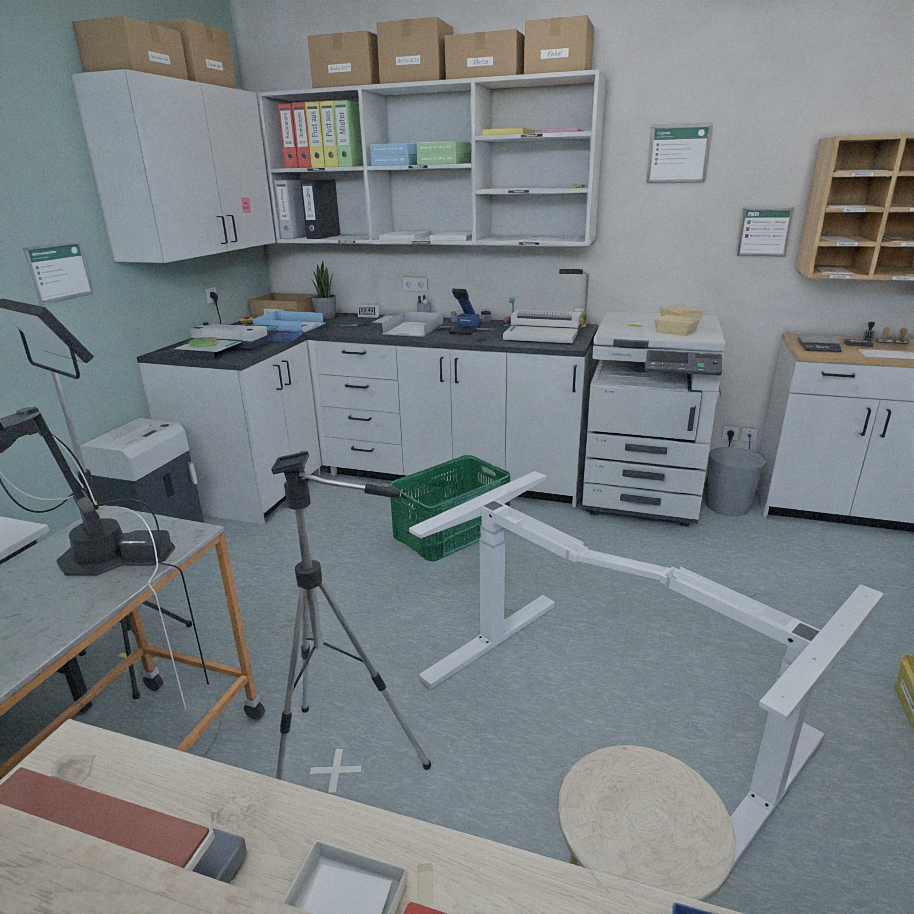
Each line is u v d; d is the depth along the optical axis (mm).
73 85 2729
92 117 2762
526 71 3020
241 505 3404
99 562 1710
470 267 3779
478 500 2314
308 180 3546
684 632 2562
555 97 3282
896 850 1731
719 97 3079
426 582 2911
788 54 2934
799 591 2793
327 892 780
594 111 2982
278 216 3700
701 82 3077
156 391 3268
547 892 789
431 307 3953
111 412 3108
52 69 2633
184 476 3177
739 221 3261
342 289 4089
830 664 1539
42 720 2210
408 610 2727
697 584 1869
